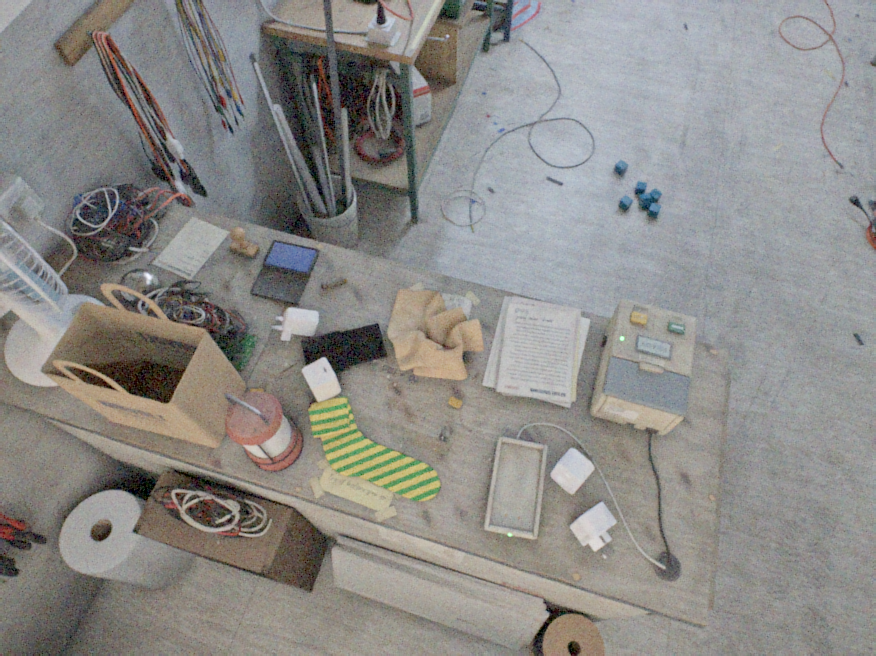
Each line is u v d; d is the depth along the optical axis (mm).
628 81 3065
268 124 2114
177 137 1654
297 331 1218
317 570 1873
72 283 1295
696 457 1132
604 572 1029
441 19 2488
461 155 2790
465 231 2572
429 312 1227
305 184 2299
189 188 1768
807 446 2129
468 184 2703
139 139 1513
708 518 1077
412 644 1802
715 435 1154
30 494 1471
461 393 1187
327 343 1214
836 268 2513
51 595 1647
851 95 3045
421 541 1330
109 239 1284
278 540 1431
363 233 2556
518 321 1246
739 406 2199
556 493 1094
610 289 2440
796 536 1977
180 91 1616
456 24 2477
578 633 1559
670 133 2887
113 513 1588
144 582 1745
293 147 2035
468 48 2862
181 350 1102
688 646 1813
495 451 1130
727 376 1254
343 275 1319
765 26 3310
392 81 1961
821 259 2535
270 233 1371
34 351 1178
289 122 2261
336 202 2405
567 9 3352
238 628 1814
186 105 1656
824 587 1902
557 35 3237
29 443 1424
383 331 1252
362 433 1142
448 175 2727
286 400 1172
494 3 3064
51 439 1491
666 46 3209
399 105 2660
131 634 1801
